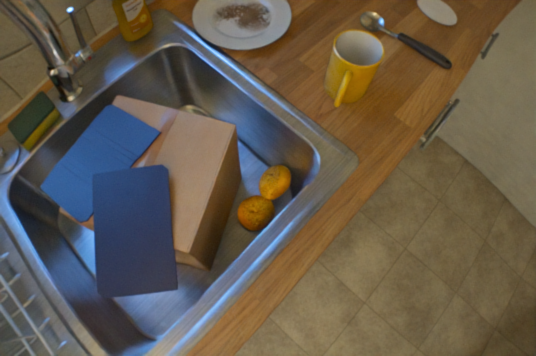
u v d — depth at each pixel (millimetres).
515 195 1429
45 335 393
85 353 389
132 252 406
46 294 411
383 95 567
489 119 1295
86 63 517
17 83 507
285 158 617
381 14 652
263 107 549
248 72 570
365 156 518
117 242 408
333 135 531
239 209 632
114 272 397
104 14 575
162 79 645
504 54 1023
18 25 381
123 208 422
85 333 395
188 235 420
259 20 620
